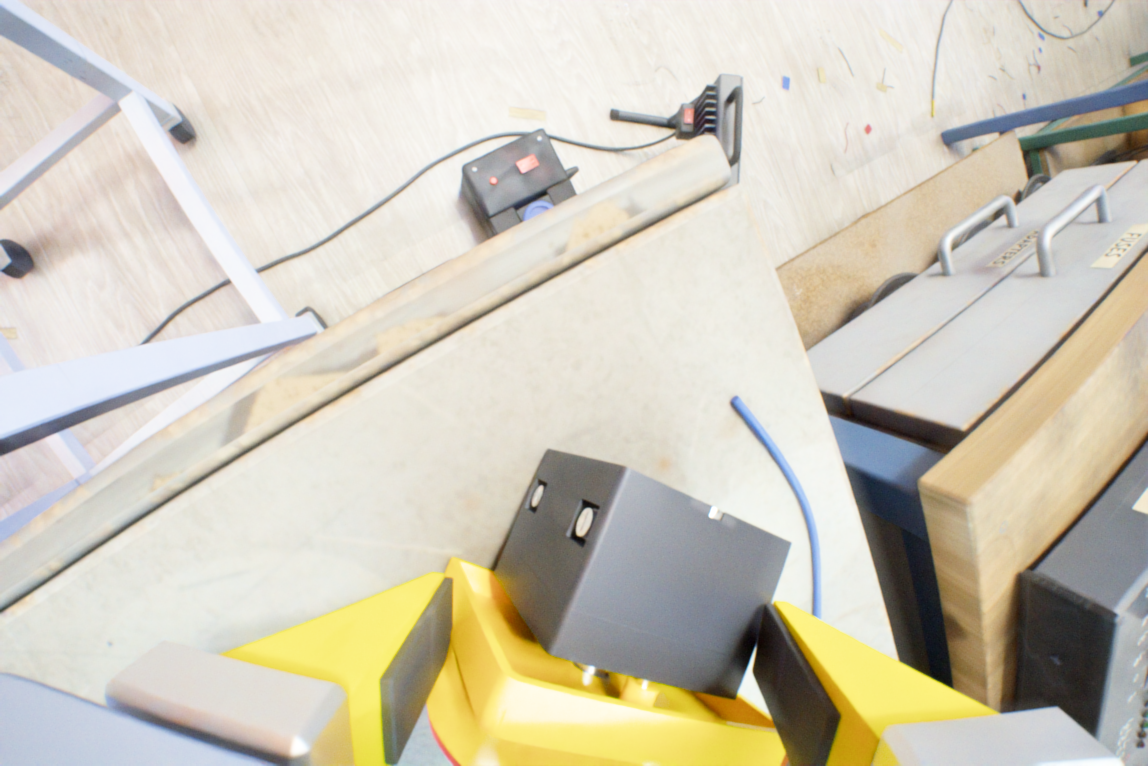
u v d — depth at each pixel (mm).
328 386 110
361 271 826
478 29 803
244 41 702
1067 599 176
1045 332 249
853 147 1049
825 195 1048
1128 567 171
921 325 332
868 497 256
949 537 202
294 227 783
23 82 603
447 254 861
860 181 1068
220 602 110
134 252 714
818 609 162
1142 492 197
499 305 129
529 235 117
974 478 190
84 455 587
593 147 889
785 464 145
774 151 996
